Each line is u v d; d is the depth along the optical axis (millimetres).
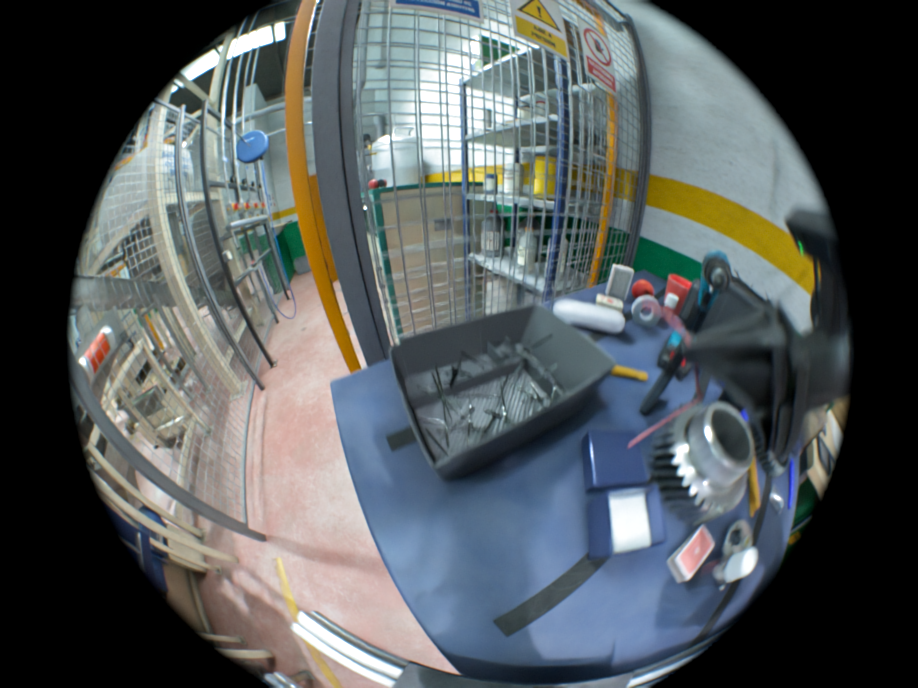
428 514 194
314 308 2446
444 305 1619
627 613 75
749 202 263
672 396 284
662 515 124
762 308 69
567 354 315
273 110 1214
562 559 146
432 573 145
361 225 316
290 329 2102
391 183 1893
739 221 341
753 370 69
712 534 100
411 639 374
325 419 1252
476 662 64
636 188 681
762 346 64
